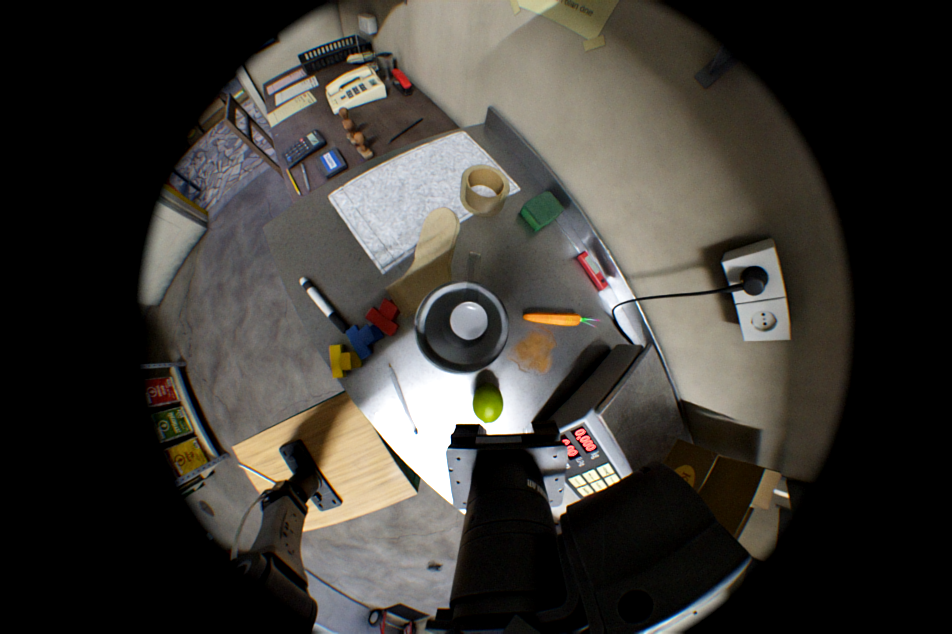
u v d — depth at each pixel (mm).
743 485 183
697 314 301
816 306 93
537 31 161
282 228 265
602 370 379
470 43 243
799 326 127
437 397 324
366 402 291
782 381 171
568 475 333
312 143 349
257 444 248
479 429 166
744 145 101
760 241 145
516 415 359
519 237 396
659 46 86
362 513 300
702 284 265
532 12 131
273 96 295
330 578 659
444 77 372
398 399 306
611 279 436
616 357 382
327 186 295
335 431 313
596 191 338
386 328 300
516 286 383
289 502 165
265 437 259
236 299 773
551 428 158
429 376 324
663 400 331
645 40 90
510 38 195
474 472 128
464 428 164
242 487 603
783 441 170
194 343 605
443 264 343
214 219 685
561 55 181
